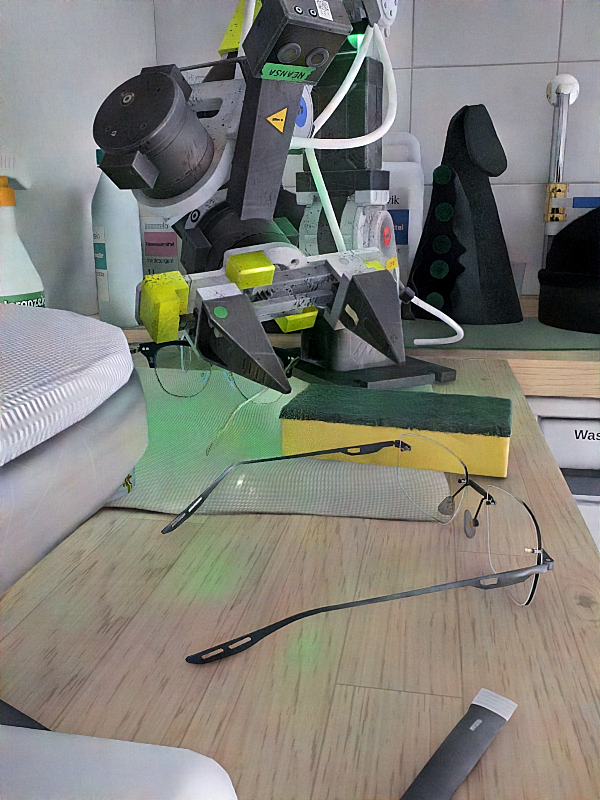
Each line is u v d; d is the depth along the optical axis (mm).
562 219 1258
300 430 451
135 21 1265
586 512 870
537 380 775
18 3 916
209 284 408
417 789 187
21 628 274
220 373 704
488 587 253
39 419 114
